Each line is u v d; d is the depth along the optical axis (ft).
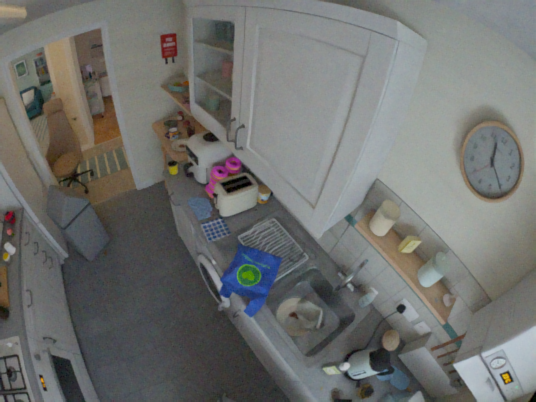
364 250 3.342
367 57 1.418
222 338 5.511
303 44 1.936
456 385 1.205
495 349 0.585
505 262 1.062
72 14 4.155
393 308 2.908
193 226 4.772
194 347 5.286
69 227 5.707
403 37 1.136
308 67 2.014
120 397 3.918
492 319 0.933
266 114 2.914
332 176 2.295
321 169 2.423
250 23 2.400
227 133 3.733
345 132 1.948
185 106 5.755
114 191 9.434
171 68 7.019
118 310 5.873
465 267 1.643
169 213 8.692
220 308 4.834
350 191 2.379
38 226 5.488
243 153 3.800
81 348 4.767
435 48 1.373
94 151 11.578
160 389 4.290
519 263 0.849
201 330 5.666
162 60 6.667
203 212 4.906
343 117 1.924
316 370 2.624
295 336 3.485
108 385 4.115
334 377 2.485
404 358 2.348
